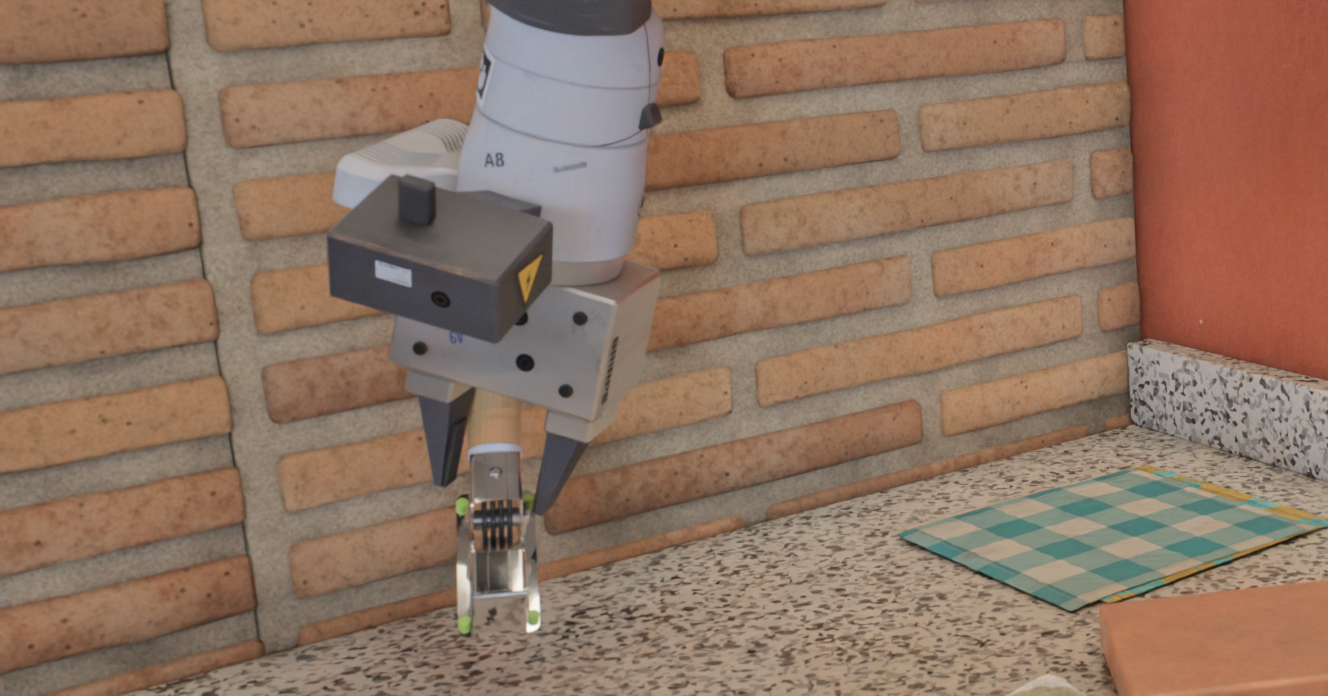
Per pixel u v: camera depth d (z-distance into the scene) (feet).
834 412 3.821
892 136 3.806
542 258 2.595
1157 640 2.835
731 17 3.574
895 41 3.785
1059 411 4.178
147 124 2.999
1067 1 4.049
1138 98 4.176
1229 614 2.922
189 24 3.031
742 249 3.648
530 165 2.724
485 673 3.067
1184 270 4.154
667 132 3.525
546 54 2.677
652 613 3.280
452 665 3.107
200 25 3.040
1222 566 3.369
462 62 3.285
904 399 3.920
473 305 2.507
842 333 3.809
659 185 3.516
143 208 3.010
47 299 2.972
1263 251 3.946
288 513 3.210
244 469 3.160
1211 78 3.979
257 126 3.091
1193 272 4.132
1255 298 3.990
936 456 3.988
